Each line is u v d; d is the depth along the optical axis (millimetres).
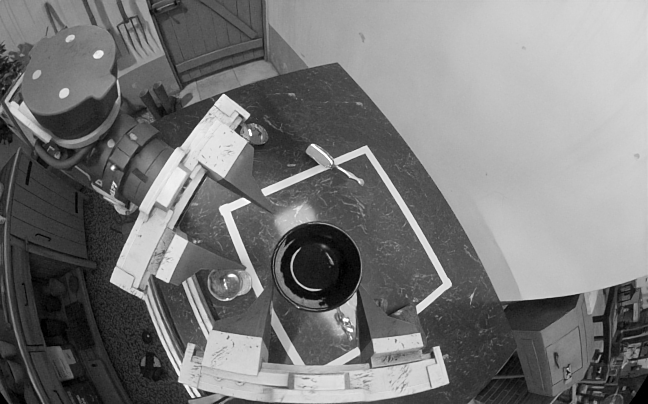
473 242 747
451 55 531
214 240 513
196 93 1802
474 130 584
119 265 117
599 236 250
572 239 341
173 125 639
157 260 136
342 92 777
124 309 991
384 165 663
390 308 491
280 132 668
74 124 65
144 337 901
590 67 176
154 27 1122
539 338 472
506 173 527
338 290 203
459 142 659
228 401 310
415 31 596
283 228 549
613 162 190
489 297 517
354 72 1010
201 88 1835
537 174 425
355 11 776
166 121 643
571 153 307
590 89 200
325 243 247
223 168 165
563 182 350
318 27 1074
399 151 693
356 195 610
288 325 452
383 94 906
